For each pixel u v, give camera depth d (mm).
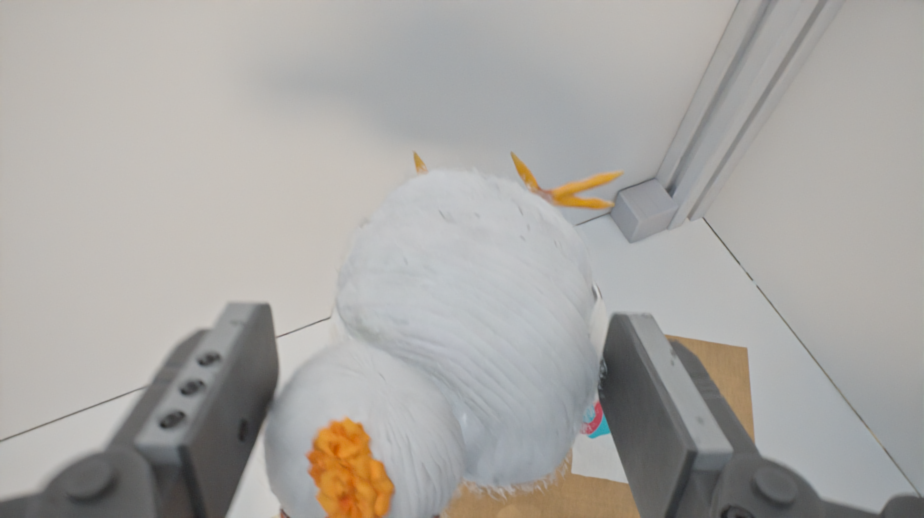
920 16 272
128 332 348
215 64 225
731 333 436
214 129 250
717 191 457
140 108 226
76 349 340
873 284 352
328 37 236
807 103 352
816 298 402
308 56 240
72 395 380
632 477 92
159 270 313
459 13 254
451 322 95
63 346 332
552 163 391
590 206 163
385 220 117
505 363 94
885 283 344
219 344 87
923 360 337
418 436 92
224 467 81
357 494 84
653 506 83
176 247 303
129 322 340
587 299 111
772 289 443
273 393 106
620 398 99
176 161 256
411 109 292
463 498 371
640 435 89
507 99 316
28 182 232
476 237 105
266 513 366
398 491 89
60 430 394
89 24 192
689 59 357
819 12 307
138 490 61
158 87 222
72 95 210
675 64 355
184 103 233
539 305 99
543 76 313
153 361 388
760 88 346
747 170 423
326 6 224
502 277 99
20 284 277
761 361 424
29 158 224
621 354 100
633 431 92
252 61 230
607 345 108
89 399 394
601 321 116
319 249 361
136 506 59
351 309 106
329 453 85
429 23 252
